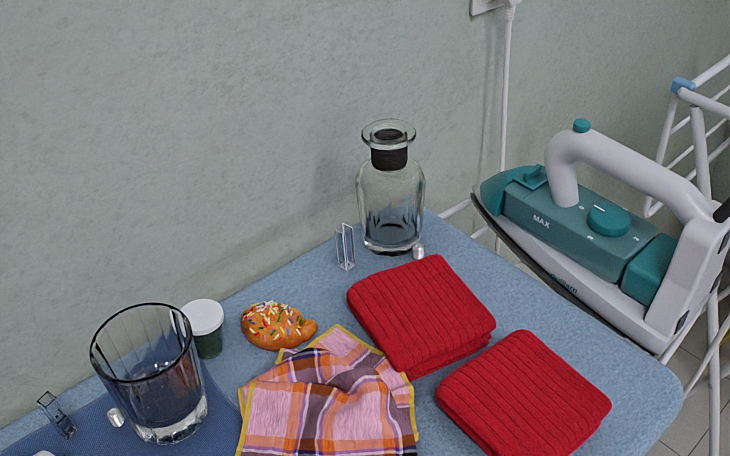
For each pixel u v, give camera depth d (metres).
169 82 0.496
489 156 0.859
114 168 0.501
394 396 0.486
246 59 0.533
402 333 0.505
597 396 0.444
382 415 0.447
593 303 0.557
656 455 1.338
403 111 0.699
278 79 0.566
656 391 0.477
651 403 0.469
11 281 0.484
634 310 0.532
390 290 0.536
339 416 0.448
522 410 0.439
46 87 0.430
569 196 0.585
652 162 0.501
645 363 0.500
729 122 1.597
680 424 1.393
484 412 0.438
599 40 0.910
